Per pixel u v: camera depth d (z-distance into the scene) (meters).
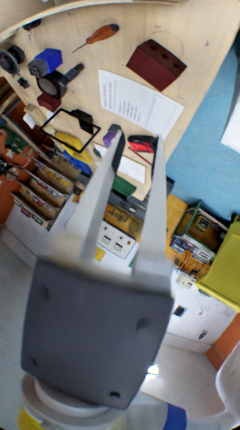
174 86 0.220
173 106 0.268
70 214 3.121
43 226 2.882
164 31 0.116
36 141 2.818
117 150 0.103
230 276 1.579
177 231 2.978
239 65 0.352
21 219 3.152
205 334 2.556
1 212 2.887
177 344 2.565
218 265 1.824
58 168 3.261
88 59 0.238
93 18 0.122
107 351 0.051
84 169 1.288
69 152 0.984
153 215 0.080
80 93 0.382
